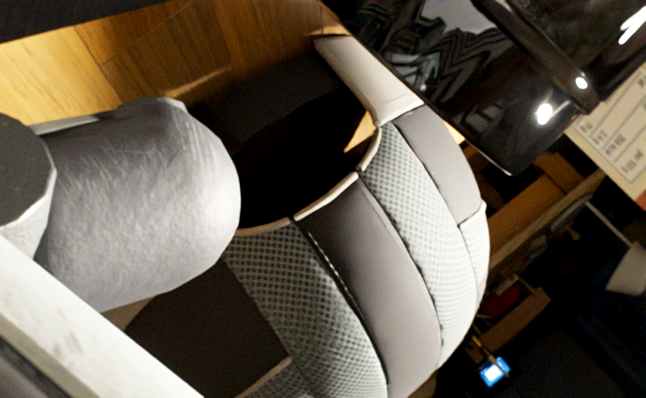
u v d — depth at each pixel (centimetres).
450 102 13.4
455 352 972.0
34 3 12.7
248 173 43.8
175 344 35.7
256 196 47.0
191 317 34.6
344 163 52.6
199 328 34.7
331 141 48.2
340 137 48.6
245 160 42.2
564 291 835.8
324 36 37.5
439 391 959.4
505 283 346.8
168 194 8.0
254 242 33.2
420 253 35.1
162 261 8.2
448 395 957.5
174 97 33.1
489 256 301.3
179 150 8.2
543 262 704.3
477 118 13.6
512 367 999.0
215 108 34.3
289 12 33.8
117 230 7.8
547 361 1017.4
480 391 985.8
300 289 33.5
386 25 13.2
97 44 27.3
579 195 300.5
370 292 34.2
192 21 29.9
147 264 8.1
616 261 774.3
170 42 30.0
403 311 35.2
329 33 37.6
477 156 298.6
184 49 30.9
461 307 38.3
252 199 47.0
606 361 985.5
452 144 39.1
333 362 35.0
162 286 8.5
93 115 8.4
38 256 7.4
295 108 34.5
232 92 34.5
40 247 7.4
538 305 398.3
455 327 38.8
